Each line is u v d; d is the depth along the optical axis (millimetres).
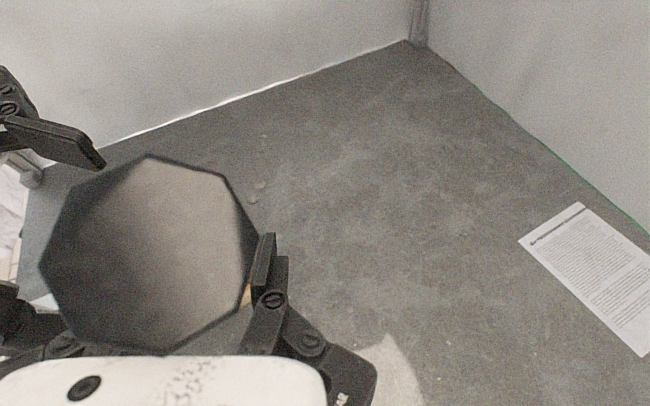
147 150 737
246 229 97
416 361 446
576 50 504
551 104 581
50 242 86
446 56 798
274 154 689
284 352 121
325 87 796
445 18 748
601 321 450
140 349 87
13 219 1222
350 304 499
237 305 93
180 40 650
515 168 607
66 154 180
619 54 456
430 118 701
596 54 482
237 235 96
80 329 85
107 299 87
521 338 449
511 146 636
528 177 593
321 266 538
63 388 86
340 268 533
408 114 715
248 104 791
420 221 565
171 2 595
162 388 86
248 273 95
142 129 771
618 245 506
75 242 88
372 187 616
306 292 516
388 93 760
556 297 474
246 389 87
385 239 553
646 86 440
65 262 86
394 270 521
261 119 755
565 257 504
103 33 590
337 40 794
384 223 570
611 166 526
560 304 468
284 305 123
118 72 649
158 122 770
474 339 454
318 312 497
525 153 623
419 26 826
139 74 672
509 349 443
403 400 423
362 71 817
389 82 782
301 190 629
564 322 454
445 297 490
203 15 636
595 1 455
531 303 473
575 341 440
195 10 624
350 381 105
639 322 444
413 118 706
